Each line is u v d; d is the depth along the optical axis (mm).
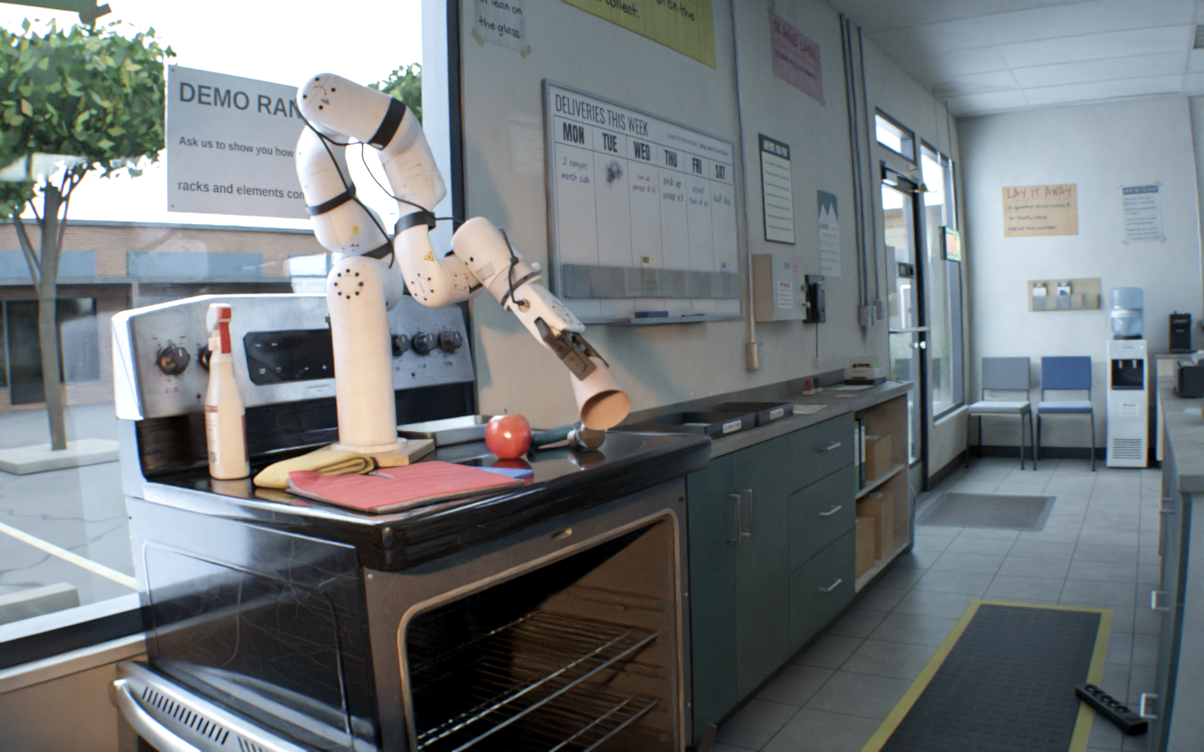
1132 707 2306
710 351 3051
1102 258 6265
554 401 2316
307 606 1007
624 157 2584
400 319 1700
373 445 1366
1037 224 6544
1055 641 2907
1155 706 1851
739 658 2475
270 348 1437
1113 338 6023
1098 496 5133
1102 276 6277
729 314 3138
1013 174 6620
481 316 2084
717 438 2449
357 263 1349
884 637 3168
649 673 1545
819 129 4023
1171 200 5908
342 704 987
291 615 1030
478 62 2070
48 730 1194
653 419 2639
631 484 1308
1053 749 2141
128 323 1234
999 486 5719
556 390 2324
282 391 1443
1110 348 5936
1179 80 5336
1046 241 6515
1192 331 5895
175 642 1227
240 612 1101
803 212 3813
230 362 1253
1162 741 1457
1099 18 4223
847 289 4296
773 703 2678
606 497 1253
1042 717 2341
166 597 1228
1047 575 3692
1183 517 1433
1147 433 5820
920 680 2733
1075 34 4530
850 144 4410
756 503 2560
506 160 2159
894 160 5126
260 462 1401
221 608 1130
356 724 975
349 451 1260
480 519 1028
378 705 963
